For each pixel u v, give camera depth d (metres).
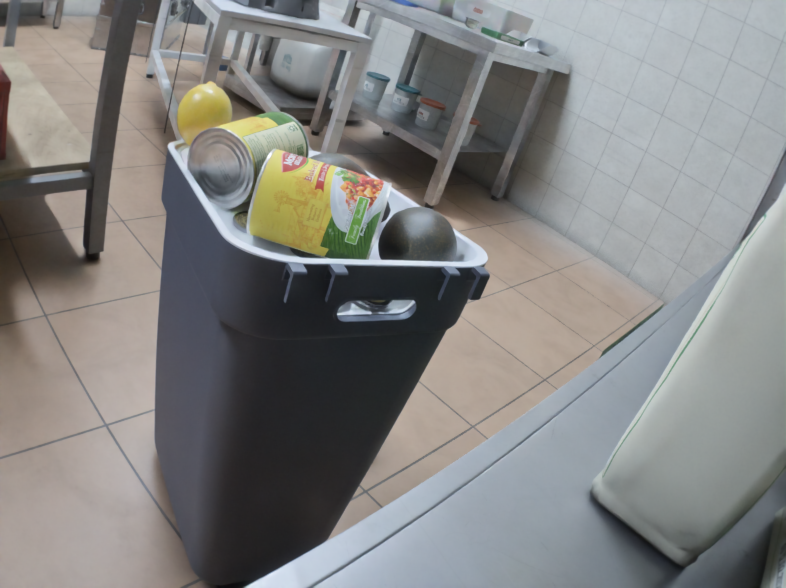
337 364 0.470
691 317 0.456
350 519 0.844
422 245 0.477
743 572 0.214
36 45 2.424
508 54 1.762
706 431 0.191
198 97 0.587
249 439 0.485
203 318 0.483
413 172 2.322
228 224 0.505
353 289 0.423
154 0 2.551
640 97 1.957
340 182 0.463
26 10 2.930
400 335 0.482
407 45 2.592
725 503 0.189
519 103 2.288
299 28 1.374
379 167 2.244
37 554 0.594
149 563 0.659
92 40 2.750
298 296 0.386
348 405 0.513
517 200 2.380
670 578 0.204
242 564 0.635
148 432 0.848
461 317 1.472
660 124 1.929
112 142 1.051
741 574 0.213
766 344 0.172
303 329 0.424
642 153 1.997
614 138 2.058
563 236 2.262
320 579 0.168
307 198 0.454
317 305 0.416
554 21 2.111
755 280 0.174
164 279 0.646
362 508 0.870
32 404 0.793
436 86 2.534
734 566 0.217
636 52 1.928
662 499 0.207
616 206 2.104
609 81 2.022
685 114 1.859
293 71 2.421
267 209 0.454
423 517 0.202
